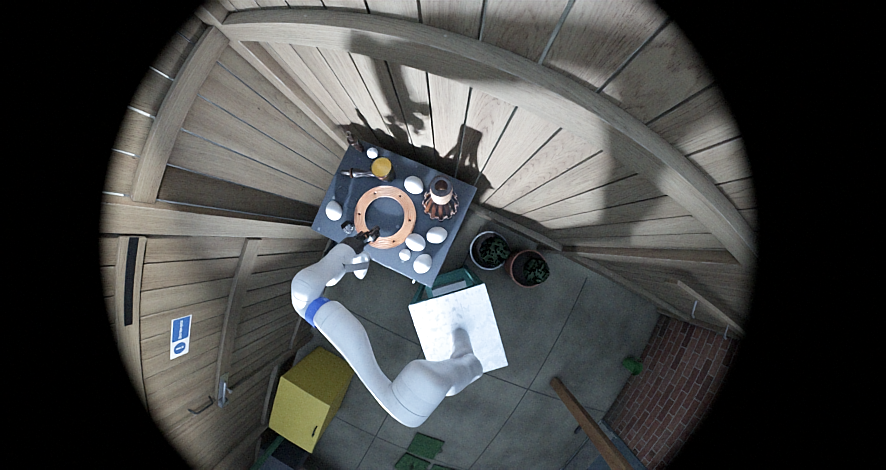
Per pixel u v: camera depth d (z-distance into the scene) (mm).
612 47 192
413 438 1859
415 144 874
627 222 621
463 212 859
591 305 1768
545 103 311
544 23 213
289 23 313
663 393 1272
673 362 1333
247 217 783
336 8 300
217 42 370
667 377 1318
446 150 800
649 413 1291
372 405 1893
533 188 769
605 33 180
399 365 1877
